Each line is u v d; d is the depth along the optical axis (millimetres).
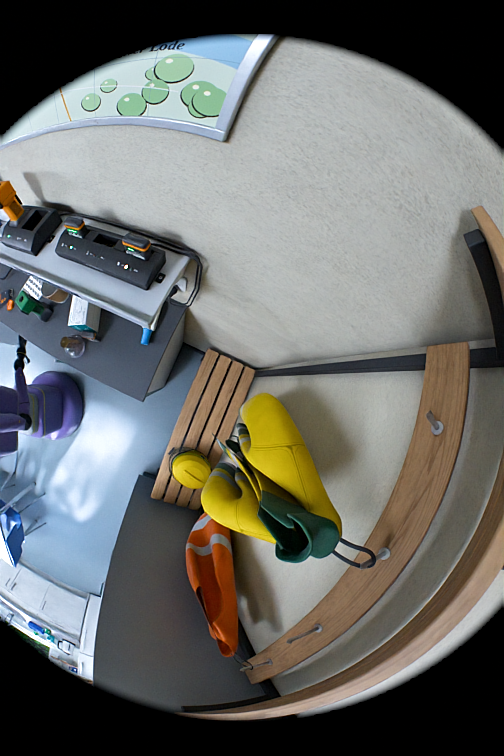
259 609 351
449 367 241
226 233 310
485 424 166
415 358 341
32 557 772
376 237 195
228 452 657
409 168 77
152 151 141
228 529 694
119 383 649
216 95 55
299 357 824
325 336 555
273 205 219
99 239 288
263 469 398
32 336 505
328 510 270
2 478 838
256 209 236
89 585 1038
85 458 1278
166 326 708
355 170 118
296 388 829
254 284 450
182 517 1064
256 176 176
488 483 120
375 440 397
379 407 424
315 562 345
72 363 582
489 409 165
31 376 1103
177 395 1568
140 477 1309
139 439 1455
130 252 296
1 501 555
